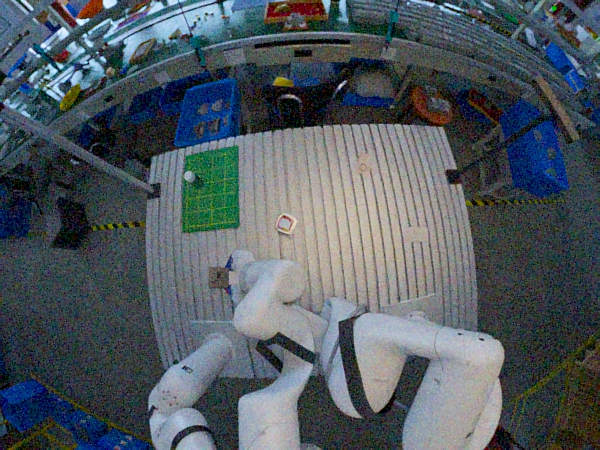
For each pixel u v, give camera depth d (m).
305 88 0.655
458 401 0.121
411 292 0.645
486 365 0.122
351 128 0.752
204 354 0.467
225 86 0.986
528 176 0.858
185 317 0.624
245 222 0.687
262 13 0.843
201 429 0.235
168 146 1.446
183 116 0.936
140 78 0.835
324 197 0.697
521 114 0.860
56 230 0.997
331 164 0.717
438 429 0.117
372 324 0.220
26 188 0.761
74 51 0.960
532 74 0.803
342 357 0.217
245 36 0.796
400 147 0.742
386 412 0.191
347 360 0.211
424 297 0.631
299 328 0.342
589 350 1.036
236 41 0.787
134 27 0.913
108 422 0.994
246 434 0.175
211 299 0.639
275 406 0.206
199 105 1.075
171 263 0.655
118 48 0.850
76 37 0.640
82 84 0.804
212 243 0.669
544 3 0.487
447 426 0.114
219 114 1.060
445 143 0.742
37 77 0.915
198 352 0.469
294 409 0.219
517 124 0.915
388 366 0.193
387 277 0.658
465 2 0.940
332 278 0.662
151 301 0.629
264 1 0.873
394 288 0.648
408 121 1.166
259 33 0.798
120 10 0.655
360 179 0.710
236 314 0.312
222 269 0.410
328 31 0.801
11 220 1.076
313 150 0.725
